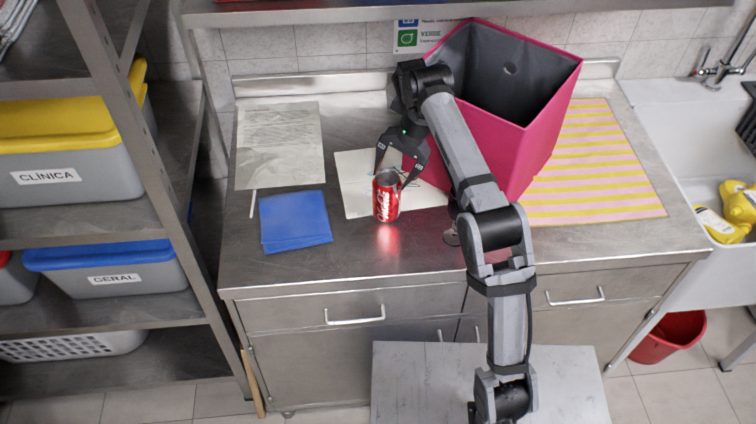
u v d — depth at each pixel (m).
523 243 0.745
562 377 1.006
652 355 1.897
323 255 1.172
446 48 1.229
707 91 1.577
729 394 1.918
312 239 1.187
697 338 1.793
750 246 1.236
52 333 1.410
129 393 1.882
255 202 1.260
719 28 1.508
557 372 1.012
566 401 0.979
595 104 1.499
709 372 1.967
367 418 1.844
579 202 1.277
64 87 0.849
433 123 0.833
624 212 1.260
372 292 1.215
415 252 1.181
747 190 1.608
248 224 1.220
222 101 1.523
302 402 1.670
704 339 2.048
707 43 1.544
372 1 1.028
